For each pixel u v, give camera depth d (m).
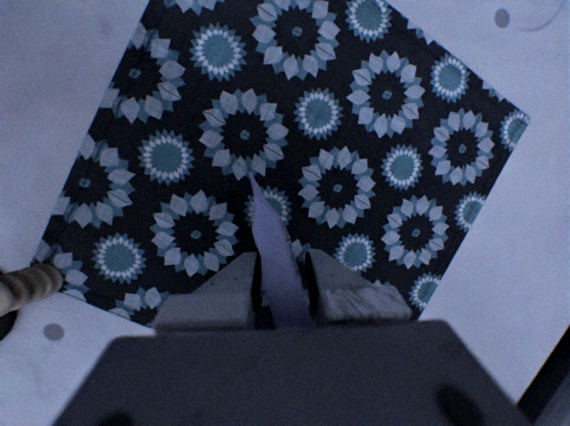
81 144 0.105
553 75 0.135
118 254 0.113
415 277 0.139
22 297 0.091
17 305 0.091
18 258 0.108
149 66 0.104
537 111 0.137
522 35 0.129
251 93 0.112
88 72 0.102
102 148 0.106
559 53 0.134
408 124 0.125
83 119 0.104
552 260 0.154
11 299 0.086
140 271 0.116
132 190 0.110
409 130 0.126
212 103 0.110
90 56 0.101
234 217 0.119
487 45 0.126
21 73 0.098
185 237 0.117
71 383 0.120
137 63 0.103
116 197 0.110
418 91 0.123
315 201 0.124
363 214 0.129
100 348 0.119
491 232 0.144
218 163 0.114
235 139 0.114
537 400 0.196
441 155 0.130
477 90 0.128
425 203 0.133
